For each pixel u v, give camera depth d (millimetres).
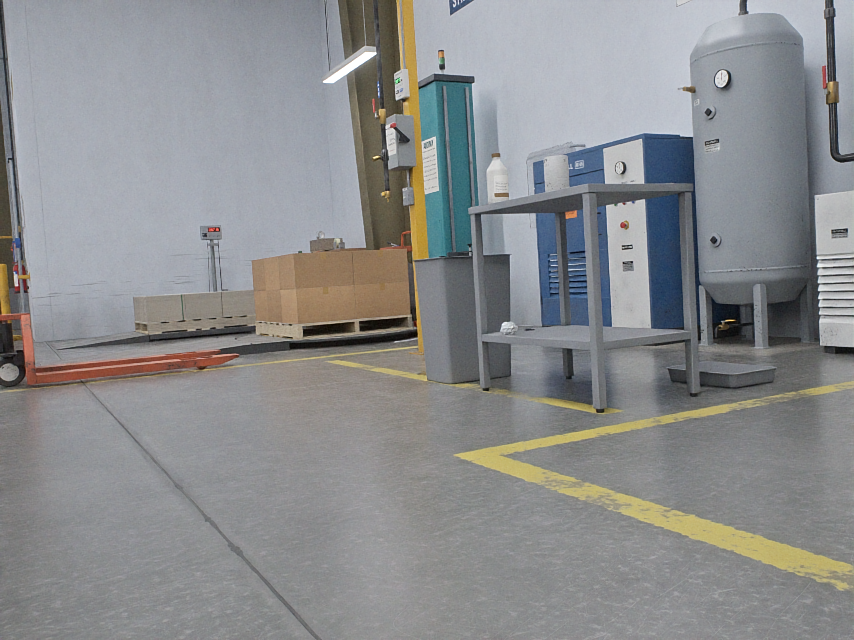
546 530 1564
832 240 3915
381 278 6581
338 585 1347
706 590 1234
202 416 3233
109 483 2179
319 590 1330
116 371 4857
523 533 1554
